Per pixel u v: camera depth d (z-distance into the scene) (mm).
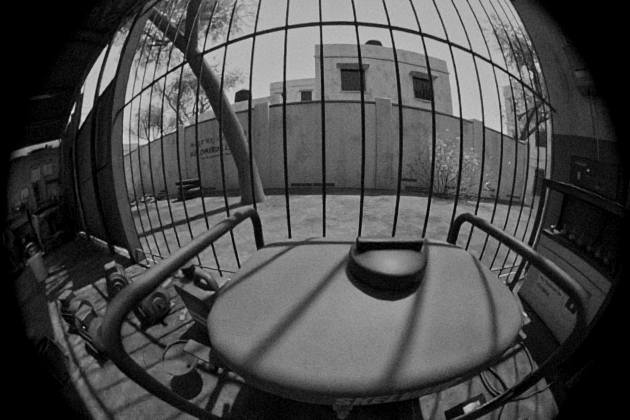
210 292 405
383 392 91
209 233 252
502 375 187
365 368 108
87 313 184
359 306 165
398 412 216
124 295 93
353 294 179
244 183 2393
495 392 149
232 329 145
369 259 192
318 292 187
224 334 138
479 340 99
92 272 560
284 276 224
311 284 202
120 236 839
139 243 859
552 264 91
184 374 234
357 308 163
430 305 152
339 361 116
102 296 434
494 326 104
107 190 713
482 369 86
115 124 514
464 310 135
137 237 842
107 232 807
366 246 206
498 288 154
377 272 175
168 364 250
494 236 239
